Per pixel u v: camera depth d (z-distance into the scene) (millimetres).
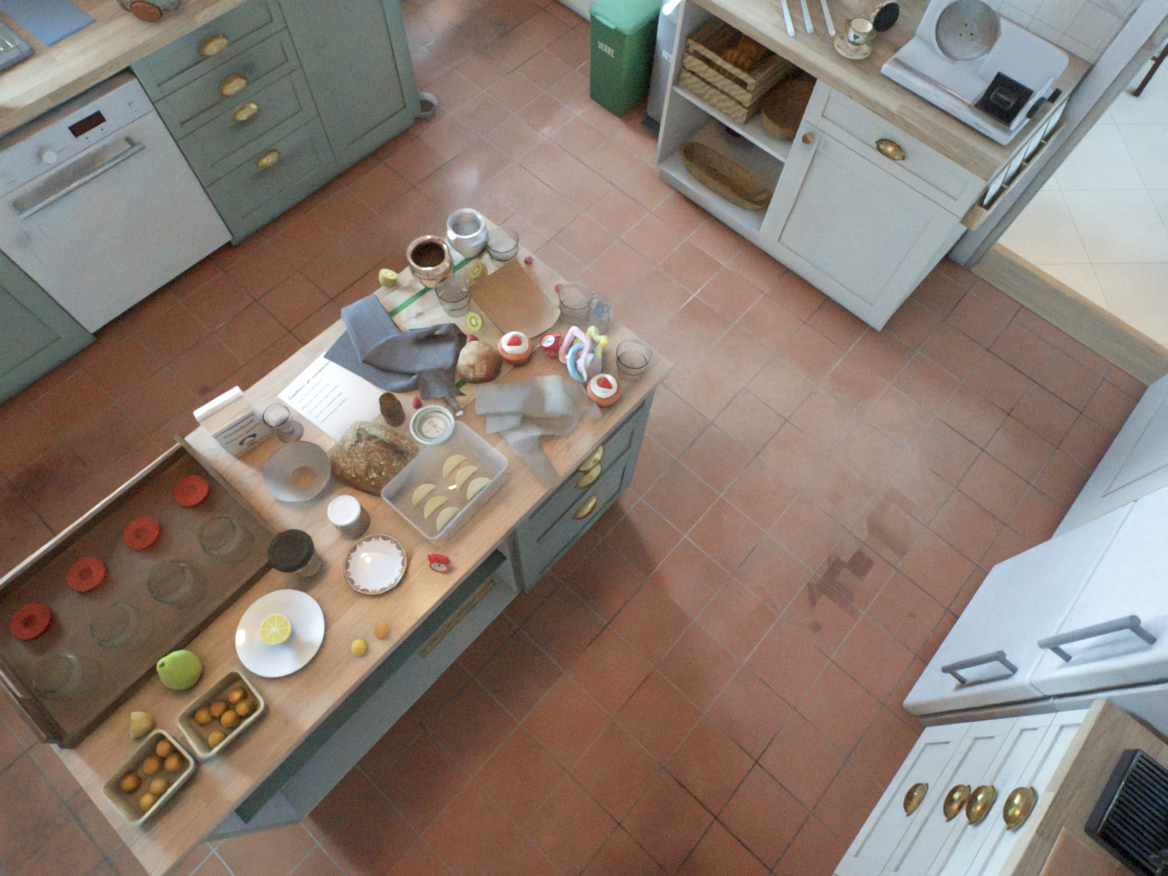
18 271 2242
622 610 2372
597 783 2155
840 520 2540
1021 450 2691
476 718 2213
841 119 2278
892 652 2358
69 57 2036
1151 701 1390
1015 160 2202
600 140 3240
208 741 1337
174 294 2793
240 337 2729
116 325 2724
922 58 2152
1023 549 2529
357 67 2725
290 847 2049
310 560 1404
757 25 2239
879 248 2519
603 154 3206
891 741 2245
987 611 2188
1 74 1996
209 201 2603
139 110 2209
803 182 2552
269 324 2758
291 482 1539
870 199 2407
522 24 3534
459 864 2052
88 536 1481
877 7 2204
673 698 2265
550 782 2150
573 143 3224
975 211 2208
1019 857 1321
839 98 2224
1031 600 1961
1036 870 1312
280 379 1660
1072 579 1834
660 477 2575
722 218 3064
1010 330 2916
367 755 2156
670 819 2125
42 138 2056
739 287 2939
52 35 2064
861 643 2365
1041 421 2747
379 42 2729
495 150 3184
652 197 3116
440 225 2996
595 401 1643
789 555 2478
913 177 2234
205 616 1397
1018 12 2283
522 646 2309
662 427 2658
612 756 2188
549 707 2237
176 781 1308
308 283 2845
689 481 2574
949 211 2230
